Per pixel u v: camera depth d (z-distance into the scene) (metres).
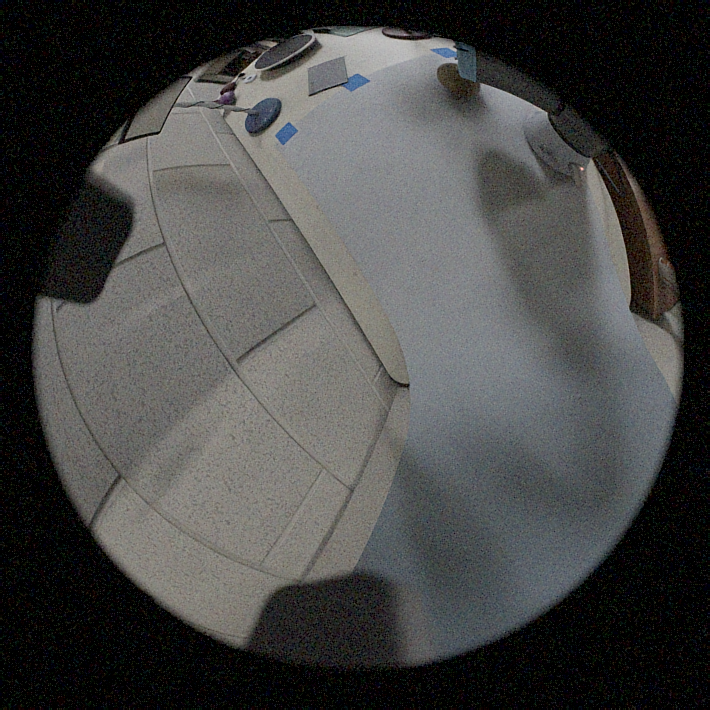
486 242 0.254
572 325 0.207
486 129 0.132
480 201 0.221
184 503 0.115
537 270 0.232
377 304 0.397
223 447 0.181
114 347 0.102
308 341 0.336
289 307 0.322
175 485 0.117
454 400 0.321
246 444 0.205
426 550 0.143
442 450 0.267
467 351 0.332
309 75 0.113
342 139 0.229
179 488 0.119
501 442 0.214
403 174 0.243
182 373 0.168
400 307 0.380
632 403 0.071
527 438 0.190
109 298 0.096
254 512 0.173
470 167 0.193
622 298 0.121
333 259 0.379
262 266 0.295
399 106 0.156
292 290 0.336
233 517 0.150
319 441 0.292
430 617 0.052
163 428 0.133
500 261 0.259
